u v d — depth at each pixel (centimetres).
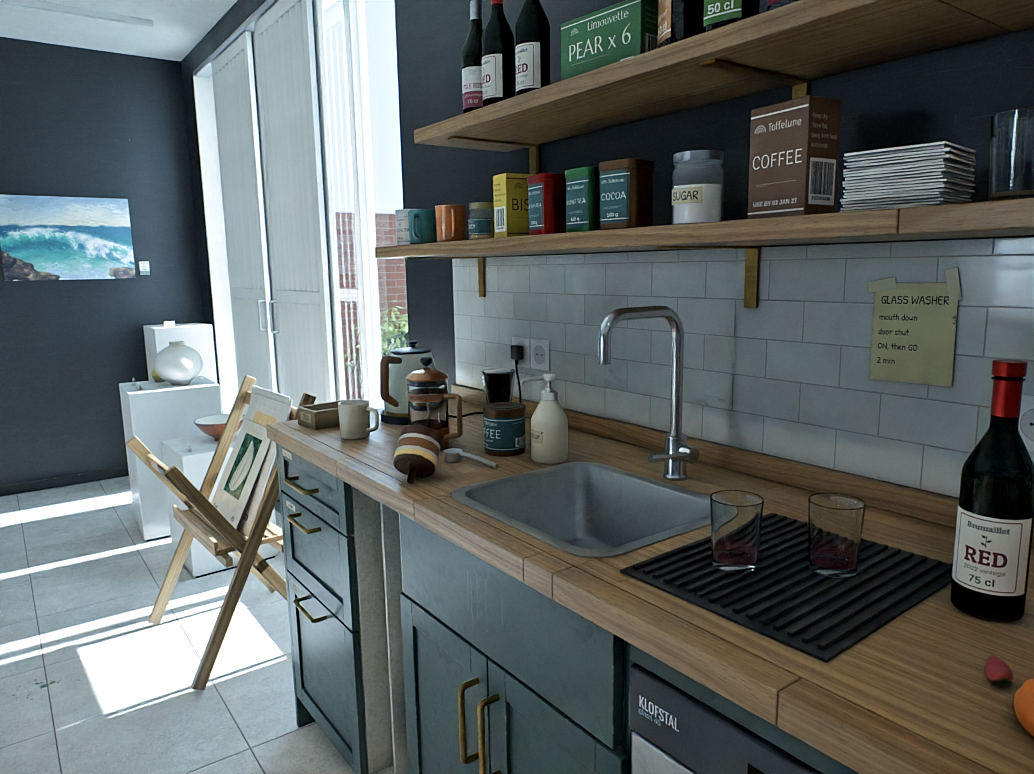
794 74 121.7
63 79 437.1
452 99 218.3
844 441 128.0
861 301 122.7
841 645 78.7
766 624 83.6
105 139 453.6
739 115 138.5
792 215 106.9
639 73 119.8
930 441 116.1
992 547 82.5
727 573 96.4
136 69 458.8
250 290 411.4
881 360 120.6
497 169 203.8
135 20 389.8
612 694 95.0
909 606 87.3
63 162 442.2
